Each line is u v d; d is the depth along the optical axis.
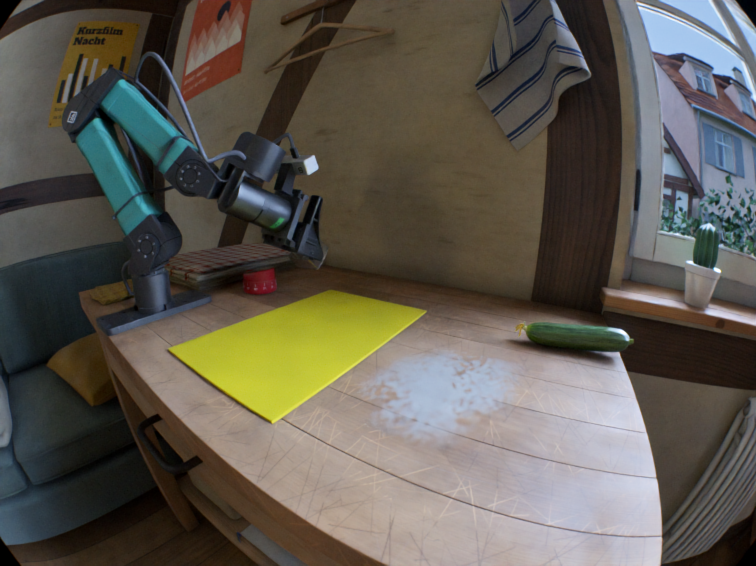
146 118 0.335
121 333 0.348
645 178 0.480
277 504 0.159
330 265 0.819
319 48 0.693
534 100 0.490
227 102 0.918
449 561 0.122
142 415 0.595
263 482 0.171
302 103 0.758
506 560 0.118
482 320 0.473
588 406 0.250
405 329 0.432
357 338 0.392
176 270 0.577
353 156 0.715
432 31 0.546
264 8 0.757
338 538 0.137
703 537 0.246
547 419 0.238
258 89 0.832
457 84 0.555
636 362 0.482
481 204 0.592
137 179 0.376
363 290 0.610
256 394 0.262
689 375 0.416
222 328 0.394
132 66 1.006
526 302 0.570
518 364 0.337
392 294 0.592
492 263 0.606
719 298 0.442
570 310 0.529
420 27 0.556
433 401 0.270
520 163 0.535
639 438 0.193
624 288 0.493
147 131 0.341
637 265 0.555
